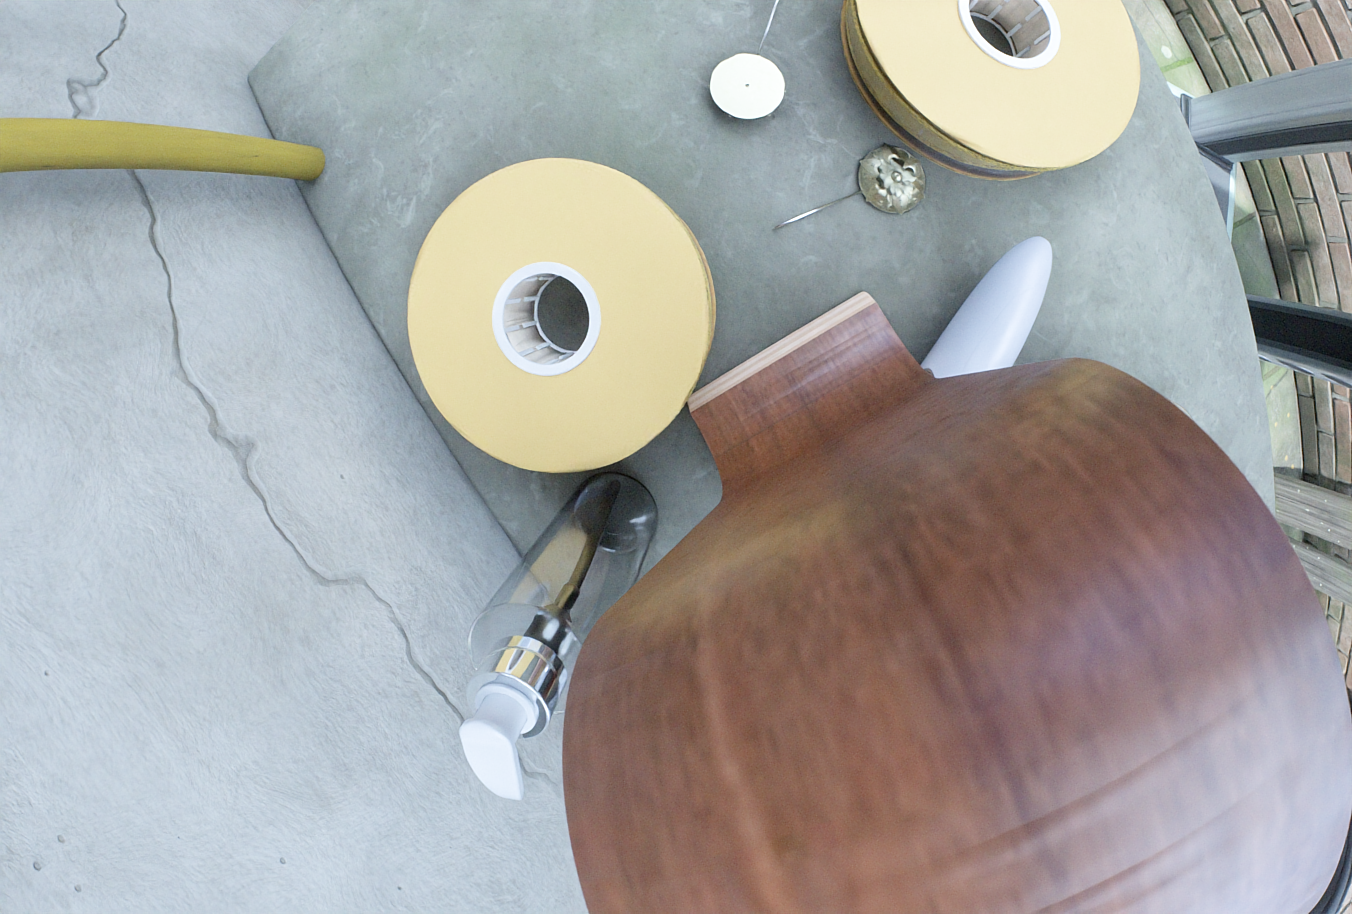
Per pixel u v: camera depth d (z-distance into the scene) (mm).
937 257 239
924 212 233
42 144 93
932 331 251
